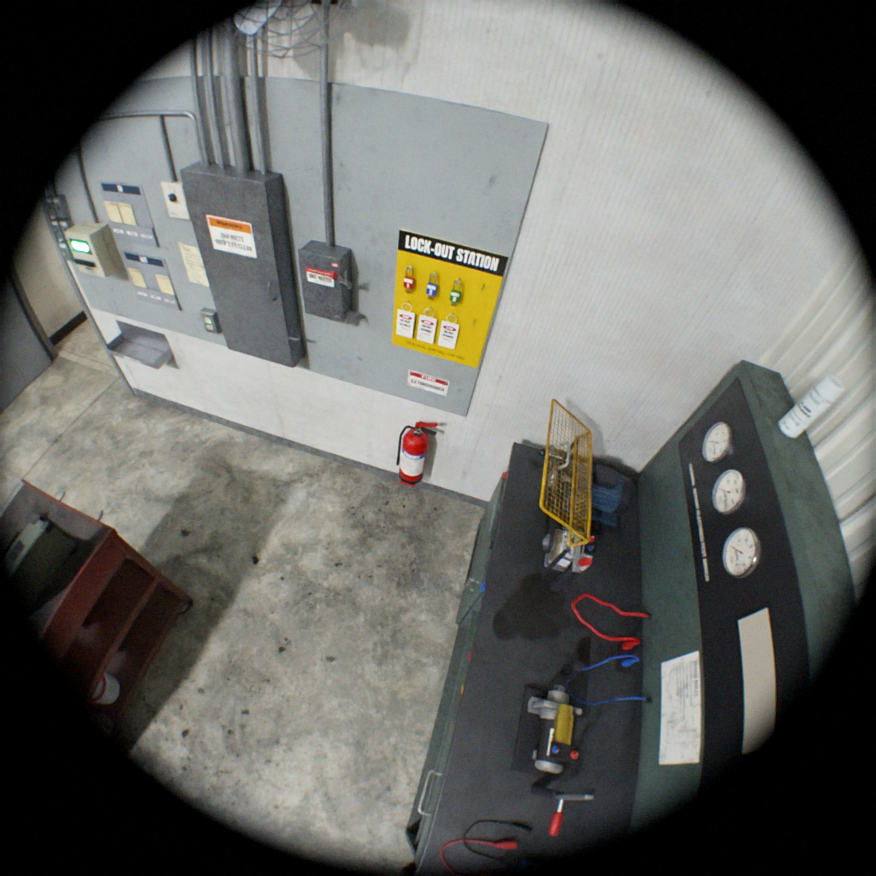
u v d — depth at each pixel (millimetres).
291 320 1748
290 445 2698
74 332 3146
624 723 1144
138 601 1496
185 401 2675
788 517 867
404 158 1207
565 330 1525
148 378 2598
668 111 939
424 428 2038
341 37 997
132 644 1669
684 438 1472
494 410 1942
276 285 1569
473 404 1950
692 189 1061
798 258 1086
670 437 1764
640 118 974
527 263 1375
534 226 1277
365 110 1126
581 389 1709
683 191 1073
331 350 1915
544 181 1169
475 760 1045
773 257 1114
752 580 916
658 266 1254
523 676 1213
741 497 1050
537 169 1149
